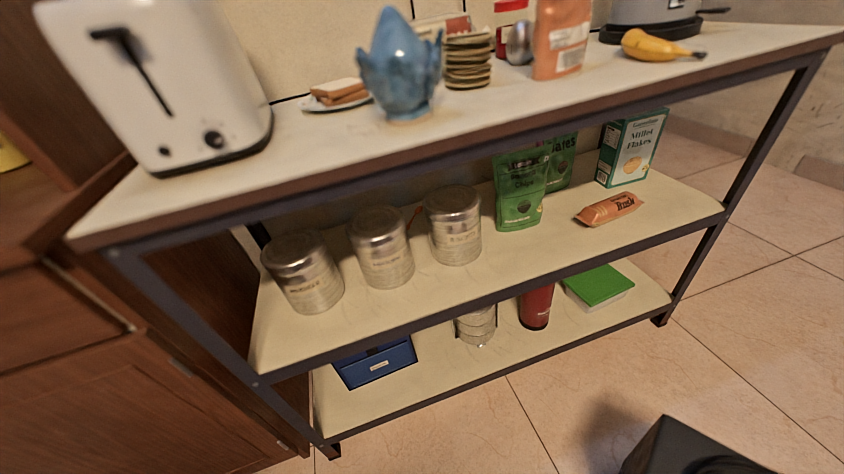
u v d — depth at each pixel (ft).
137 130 1.224
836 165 4.574
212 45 1.219
